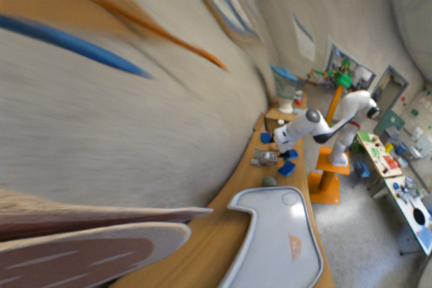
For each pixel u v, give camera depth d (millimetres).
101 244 172
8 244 142
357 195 1678
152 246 199
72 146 232
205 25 457
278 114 848
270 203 383
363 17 1351
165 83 307
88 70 255
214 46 451
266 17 1140
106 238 169
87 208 154
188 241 283
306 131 378
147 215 181
